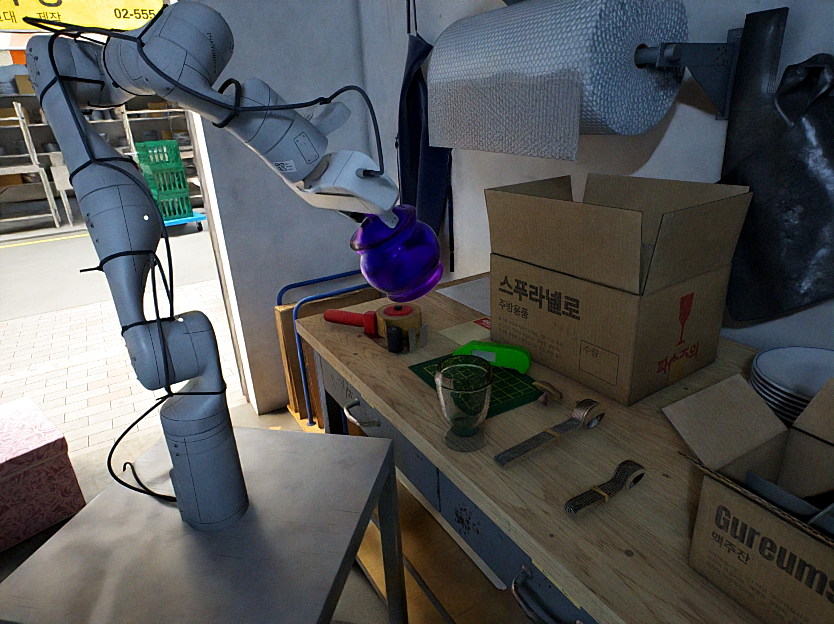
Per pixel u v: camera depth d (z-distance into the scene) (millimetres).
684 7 954
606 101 923
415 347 1145
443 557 1139
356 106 2274
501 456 771
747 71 932
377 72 2142
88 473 2126
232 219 2144
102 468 2152
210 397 724
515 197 976
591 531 644
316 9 2075
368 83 2229
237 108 559
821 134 830
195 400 728
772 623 512
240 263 2213
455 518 882
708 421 585
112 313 3897
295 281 2365
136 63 577
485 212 1749
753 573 518
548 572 628
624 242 807
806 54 892
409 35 1786
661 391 935
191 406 723
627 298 838
